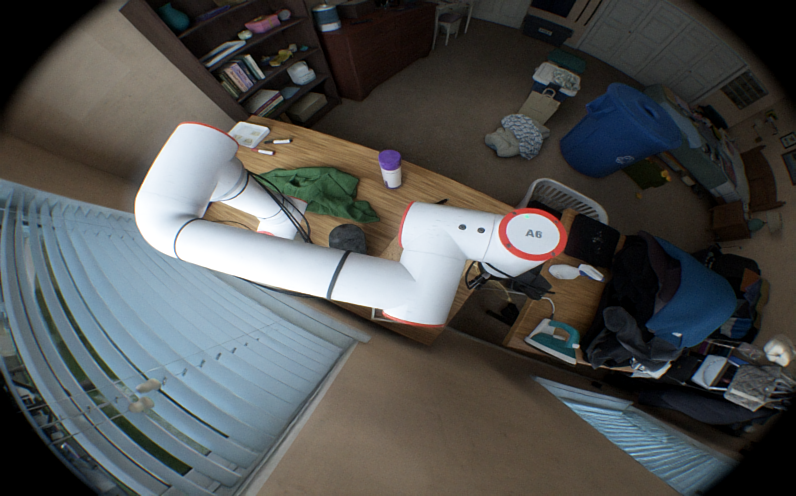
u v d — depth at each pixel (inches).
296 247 10.50
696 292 16.61
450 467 8.14
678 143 32.29
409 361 25.33
